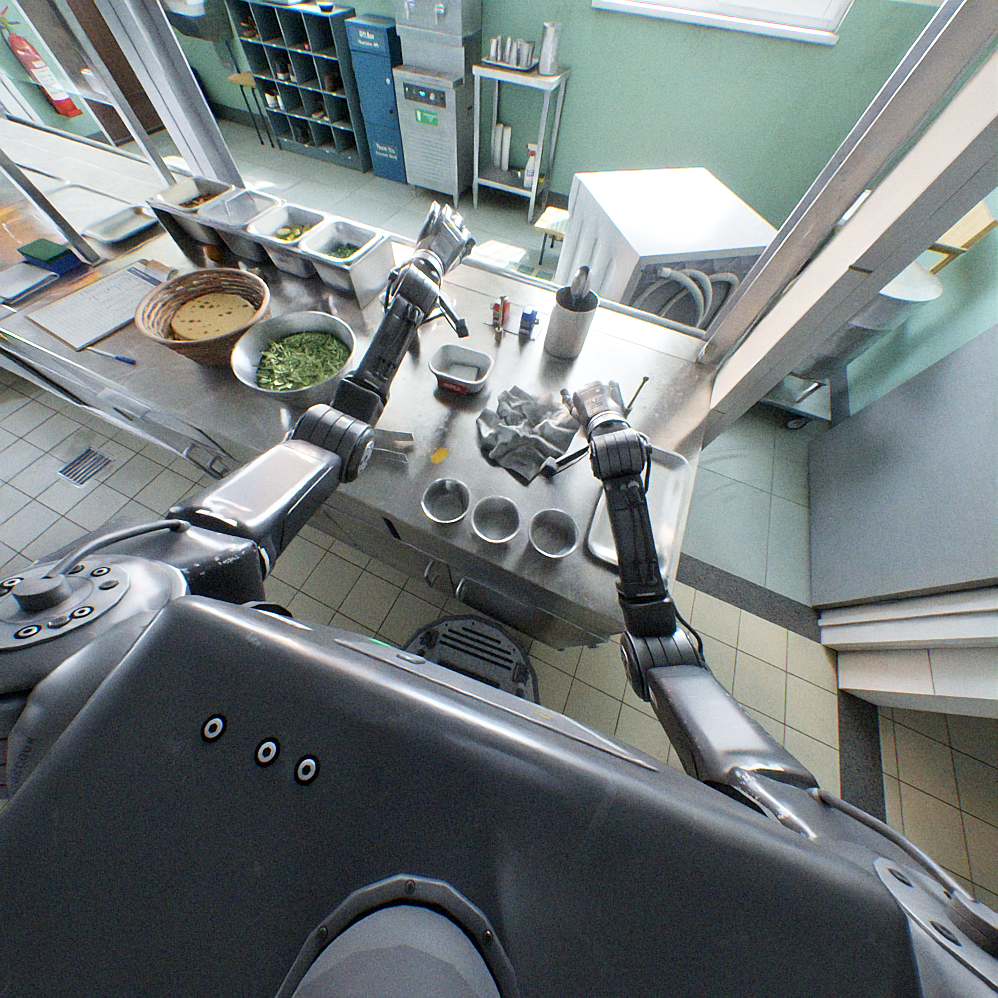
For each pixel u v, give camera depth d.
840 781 1.171
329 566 1.446
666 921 0.094
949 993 0.112
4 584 0.157
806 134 2.122
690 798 0.112
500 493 0.627
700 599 1.446
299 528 0.348
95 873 0.093
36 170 1.114
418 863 0.097
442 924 0.086
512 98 2.562
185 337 0.705
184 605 0.128
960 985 0.115
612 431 0.473
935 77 0.419
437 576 0.954
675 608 0.447
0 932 0.088
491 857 0.098
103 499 1.547
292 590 1.394
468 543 0.579
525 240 2.755
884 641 1.170
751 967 0.090
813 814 0.192
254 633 0.125
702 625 1.396
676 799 0.109
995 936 0.126
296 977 0.085
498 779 0.107
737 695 1.282
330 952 0.081
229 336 0.672
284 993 0.084
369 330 0.823
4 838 0.096
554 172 2.810
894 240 0.434
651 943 0.092
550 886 0.096
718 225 1.197
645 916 0.094
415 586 1.422
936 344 1.519
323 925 0.090
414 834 0.100
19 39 2.519
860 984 0.090
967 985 0.115
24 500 1.529
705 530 1.600
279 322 0.696
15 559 1.406
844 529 1.442
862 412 1.601
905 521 1.223
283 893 0.093
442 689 0.138
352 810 0.102
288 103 3.035
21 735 0.125
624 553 0.437
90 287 0.849
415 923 0.084
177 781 0.103
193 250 0.950
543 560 0.570
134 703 0.112
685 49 2.063
